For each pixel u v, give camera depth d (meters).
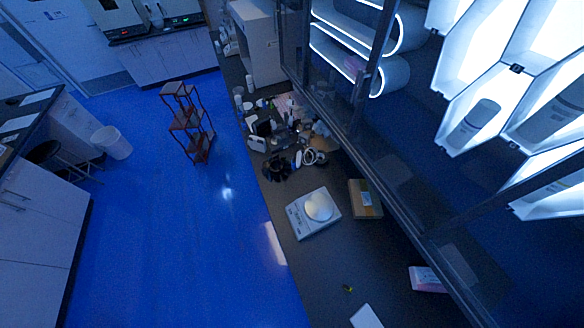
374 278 0.781
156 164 2.230
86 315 1.314
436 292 0.725
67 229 1.498
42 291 1.187
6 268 1.051
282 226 0.931
